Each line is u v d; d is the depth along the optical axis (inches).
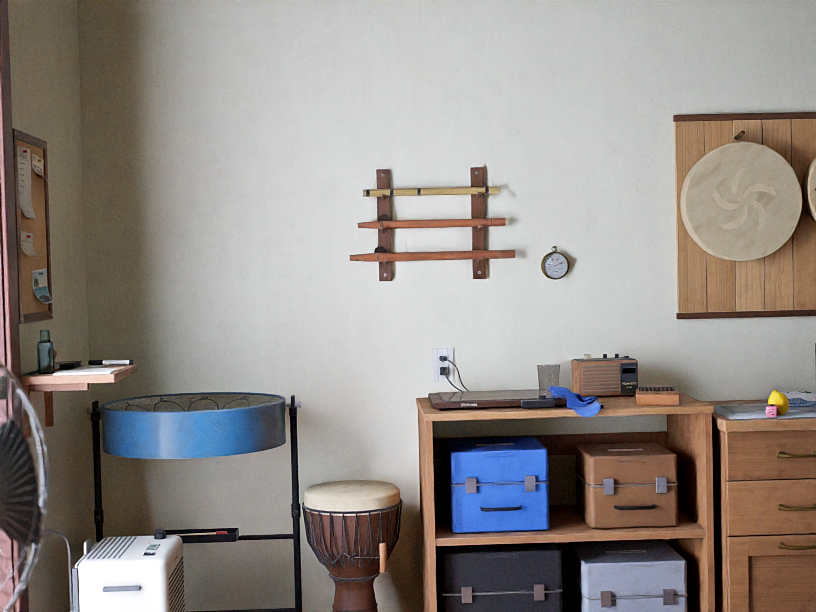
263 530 168.52
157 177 166.50
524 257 168.56
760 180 165.85
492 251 166.57
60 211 152.97
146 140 166.29
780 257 169.07
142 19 165.75
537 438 168.63
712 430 155.19
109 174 166.26
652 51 168.26
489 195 168.13
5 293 127.52
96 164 166.16
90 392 167.11
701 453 152.92
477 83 167.58
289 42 166.53
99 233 166.47
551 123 168.10
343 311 167.94
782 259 169.09
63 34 156.96
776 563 150.61
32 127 140.72
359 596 156.14
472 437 168.34
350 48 166.84
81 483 160.53
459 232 168.15
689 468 158.74
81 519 160.01
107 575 131.97
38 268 139.91
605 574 153.39
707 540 151.50
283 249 167.39
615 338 169.35
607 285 169.08
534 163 168.20
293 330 167.79
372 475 168.80
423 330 168.40
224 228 167.03
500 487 152.59
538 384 169.19
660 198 168.95
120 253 166.65
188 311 167.22
